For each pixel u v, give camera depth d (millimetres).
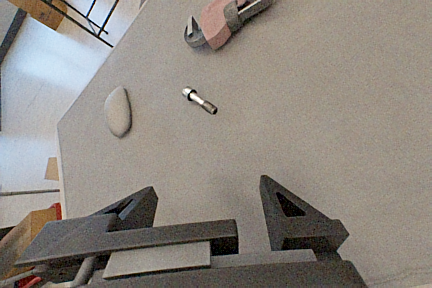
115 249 71
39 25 3276
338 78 178
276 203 107
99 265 79
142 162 307
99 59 2055
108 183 347
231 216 211
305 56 197
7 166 2989
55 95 2530
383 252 146
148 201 120
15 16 3714
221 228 73
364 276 149
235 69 240
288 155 189
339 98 175
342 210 161
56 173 1566
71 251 72
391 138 153
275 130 200
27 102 3037
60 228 81
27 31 3575
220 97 245
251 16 240
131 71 367
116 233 76
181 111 279
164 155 283
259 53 225
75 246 74
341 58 180
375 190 152
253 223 197
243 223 202
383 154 153
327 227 94
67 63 2485
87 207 369
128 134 340
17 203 2538
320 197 170
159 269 66
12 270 1189
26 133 2839
